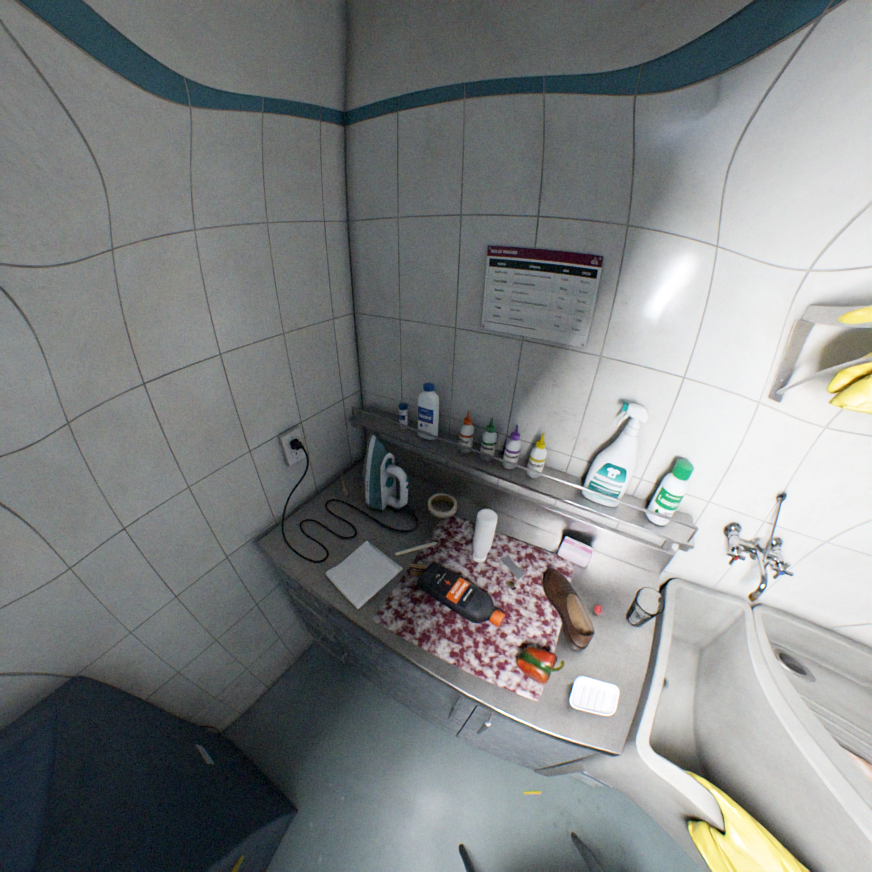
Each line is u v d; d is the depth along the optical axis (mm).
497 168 646
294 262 830
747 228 409
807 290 388
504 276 761
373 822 756
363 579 871
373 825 748
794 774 427
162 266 550
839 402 311
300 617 1331
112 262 448
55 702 403
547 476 821
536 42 431
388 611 796
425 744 1086
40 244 328
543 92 494
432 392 981
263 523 1015
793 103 328
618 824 736
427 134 681
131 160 384
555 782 859
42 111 309
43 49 306
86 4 322
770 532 597
